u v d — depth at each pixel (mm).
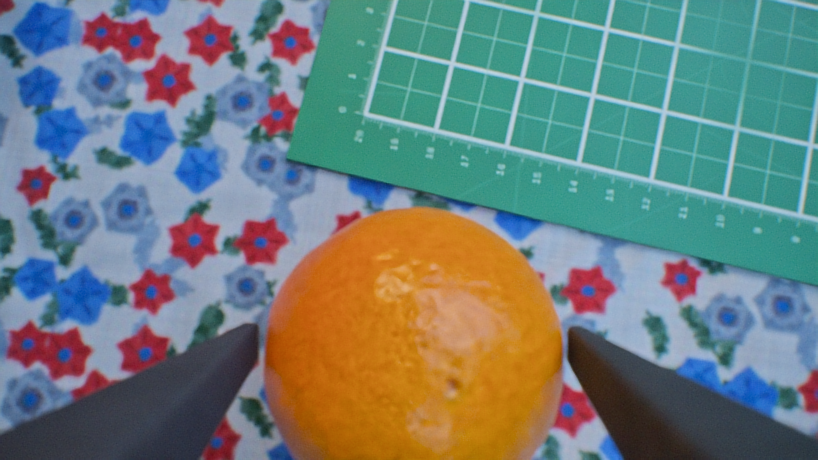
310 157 190
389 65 194
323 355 113
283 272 187
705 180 186
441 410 108
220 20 199
